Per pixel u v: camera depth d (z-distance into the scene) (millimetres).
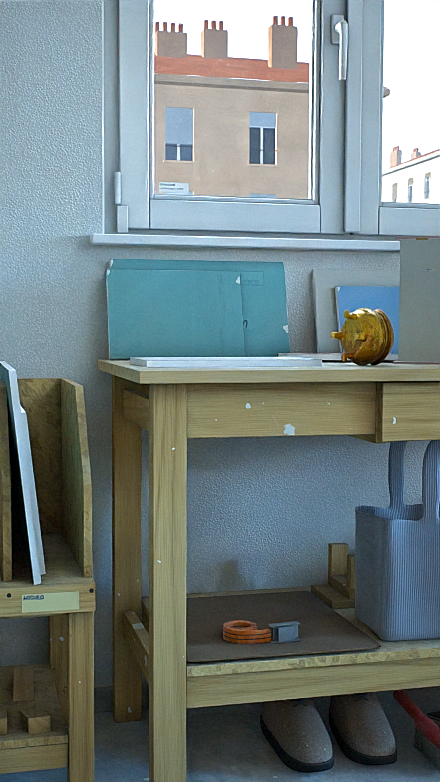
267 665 1898
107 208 2400
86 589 1849
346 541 2491
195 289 2317
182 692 1862
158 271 2304
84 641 1883
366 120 2519
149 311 2283
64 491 2222
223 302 2328
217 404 1850
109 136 2390
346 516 2487
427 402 1928
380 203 2553
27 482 1826
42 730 1906
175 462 1830
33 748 1882
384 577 2004
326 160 2501
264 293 2369
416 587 2013
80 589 1846
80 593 1847
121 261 2300
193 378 1787
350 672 1948
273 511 2440
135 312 2275
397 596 2005
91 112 2276
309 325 2432
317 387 1895
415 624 2018
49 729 1910
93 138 2281
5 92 2228
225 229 2451
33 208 2259
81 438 1936
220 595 2354
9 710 2016
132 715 2315
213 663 1883
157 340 2276
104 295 2309
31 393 2257
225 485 2407
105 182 2395
